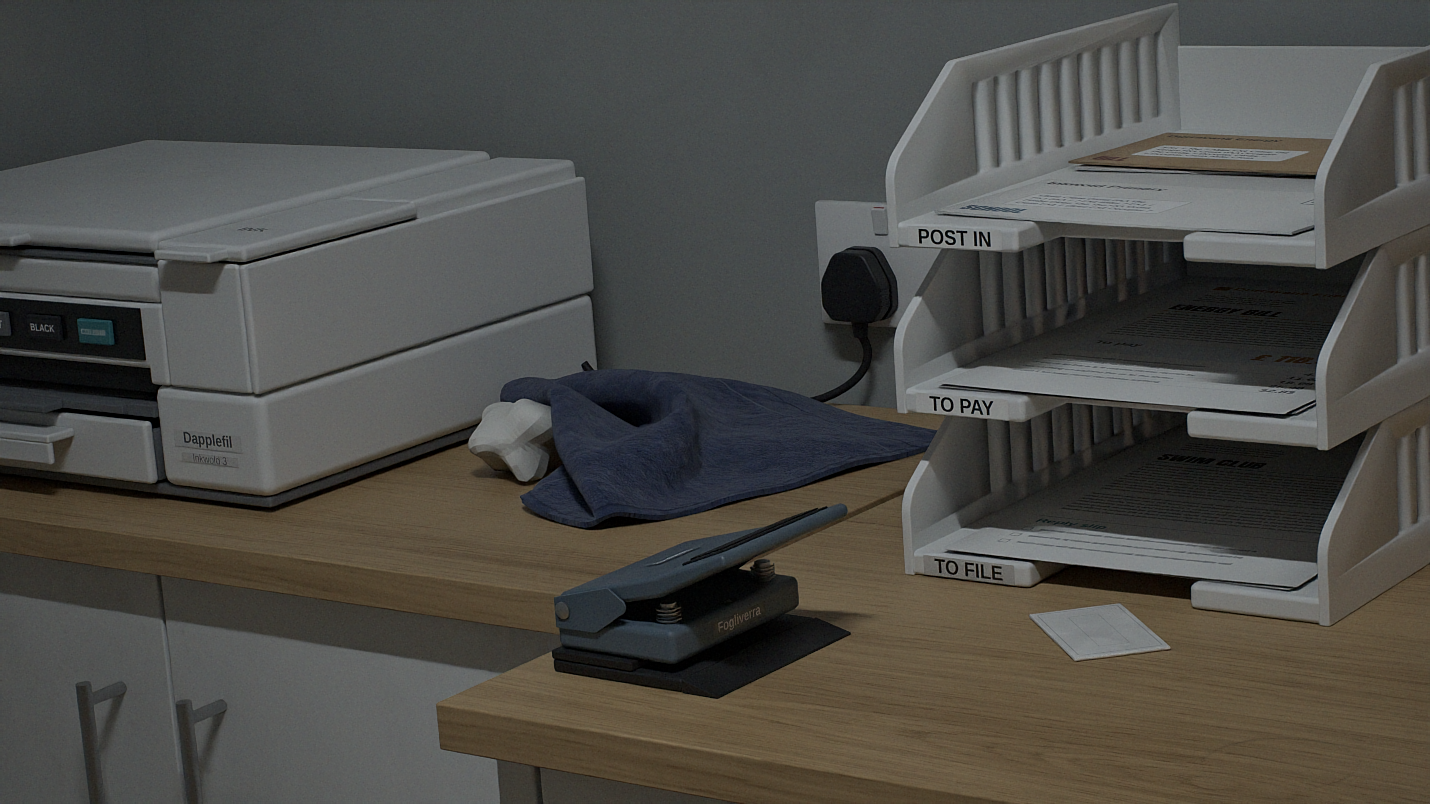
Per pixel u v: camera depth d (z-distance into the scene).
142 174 2.251
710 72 2.202
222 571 1.916
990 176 1.770
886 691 1.545
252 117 2.475
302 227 1.994
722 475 1.972
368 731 1.900
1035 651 1.590
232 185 2.164
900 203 1.695
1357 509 1.610
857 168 2.146
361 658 1.890
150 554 1.951
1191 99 1.944
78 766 2.069
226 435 1.982
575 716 1.542
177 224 2.011
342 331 2.014
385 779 1.901
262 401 1.963
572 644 1.607
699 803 1.530
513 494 1.986
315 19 2.412
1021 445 1.824
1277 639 1.581
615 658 1.590
